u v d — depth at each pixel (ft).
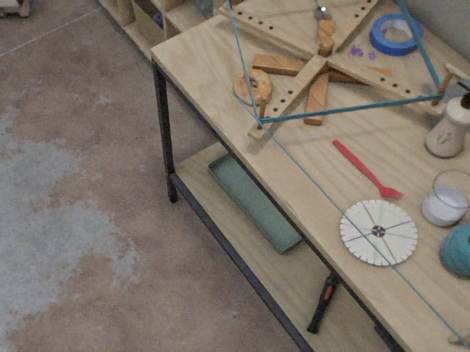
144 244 6.532
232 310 6.070
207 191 6.042
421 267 3.514
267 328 5.946
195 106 4.352
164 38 7.034
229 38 4.574
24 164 7.212
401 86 3.922
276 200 3.903
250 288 6.174
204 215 5.905
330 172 3.895
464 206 3.598
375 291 3.463
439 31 4.382
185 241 6.509
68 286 6.353
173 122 7.350
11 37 8.340
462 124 3.545
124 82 7.746
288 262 5.578
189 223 6.618
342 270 3.552
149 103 7.534
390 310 3.399
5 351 6.047
